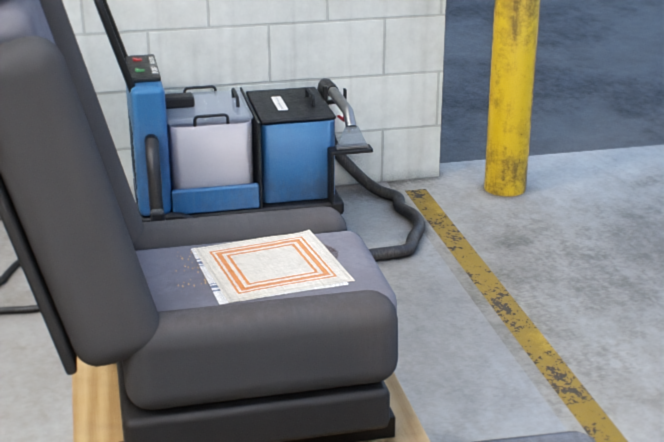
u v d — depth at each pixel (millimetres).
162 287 2048
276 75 3894
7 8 1717
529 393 2829
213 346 1882
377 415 2003
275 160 3488
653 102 5011
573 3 6799
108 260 1781
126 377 1894
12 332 3119
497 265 3500
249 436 1961
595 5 6748
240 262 2138
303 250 2184
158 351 1864
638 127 4701
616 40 5998
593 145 4501
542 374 2912
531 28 3786
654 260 3532
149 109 3306
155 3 3708
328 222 2287
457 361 2971
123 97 3807
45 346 3048
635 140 4554
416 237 3613
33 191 1710
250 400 1960
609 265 3499
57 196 1721
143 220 3441
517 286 3369
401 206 3841
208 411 1933
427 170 4165
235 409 1941
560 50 5819
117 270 1793
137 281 1824
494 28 3836
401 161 4127
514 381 2880
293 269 2107
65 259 1764
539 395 2820
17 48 1645
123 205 2174
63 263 1766
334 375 1948
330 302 1942
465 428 2688
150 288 2044
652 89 5190
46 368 2943
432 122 4093
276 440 1980
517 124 3908
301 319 1914
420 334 3103
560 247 3621
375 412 2000
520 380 2885
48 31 1941
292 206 3532
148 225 2242
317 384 1951
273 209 3520
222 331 1885
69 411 2759
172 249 2197
